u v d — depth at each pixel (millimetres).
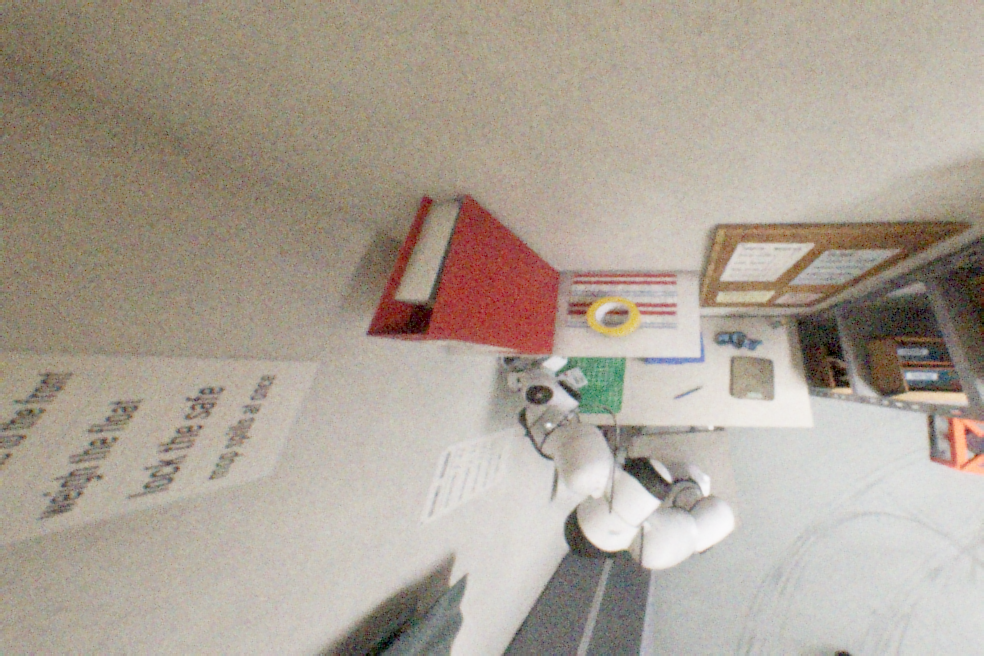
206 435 327
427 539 617
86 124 262
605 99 265
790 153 328
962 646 1319
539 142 315
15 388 233
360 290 487
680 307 655
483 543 795
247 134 306
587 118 285
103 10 202
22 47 225
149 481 292
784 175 364
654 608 1397
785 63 234
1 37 219
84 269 261
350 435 472
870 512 1524
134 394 284
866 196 406
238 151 330
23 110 237
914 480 1575
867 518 1514
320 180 379
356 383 481
